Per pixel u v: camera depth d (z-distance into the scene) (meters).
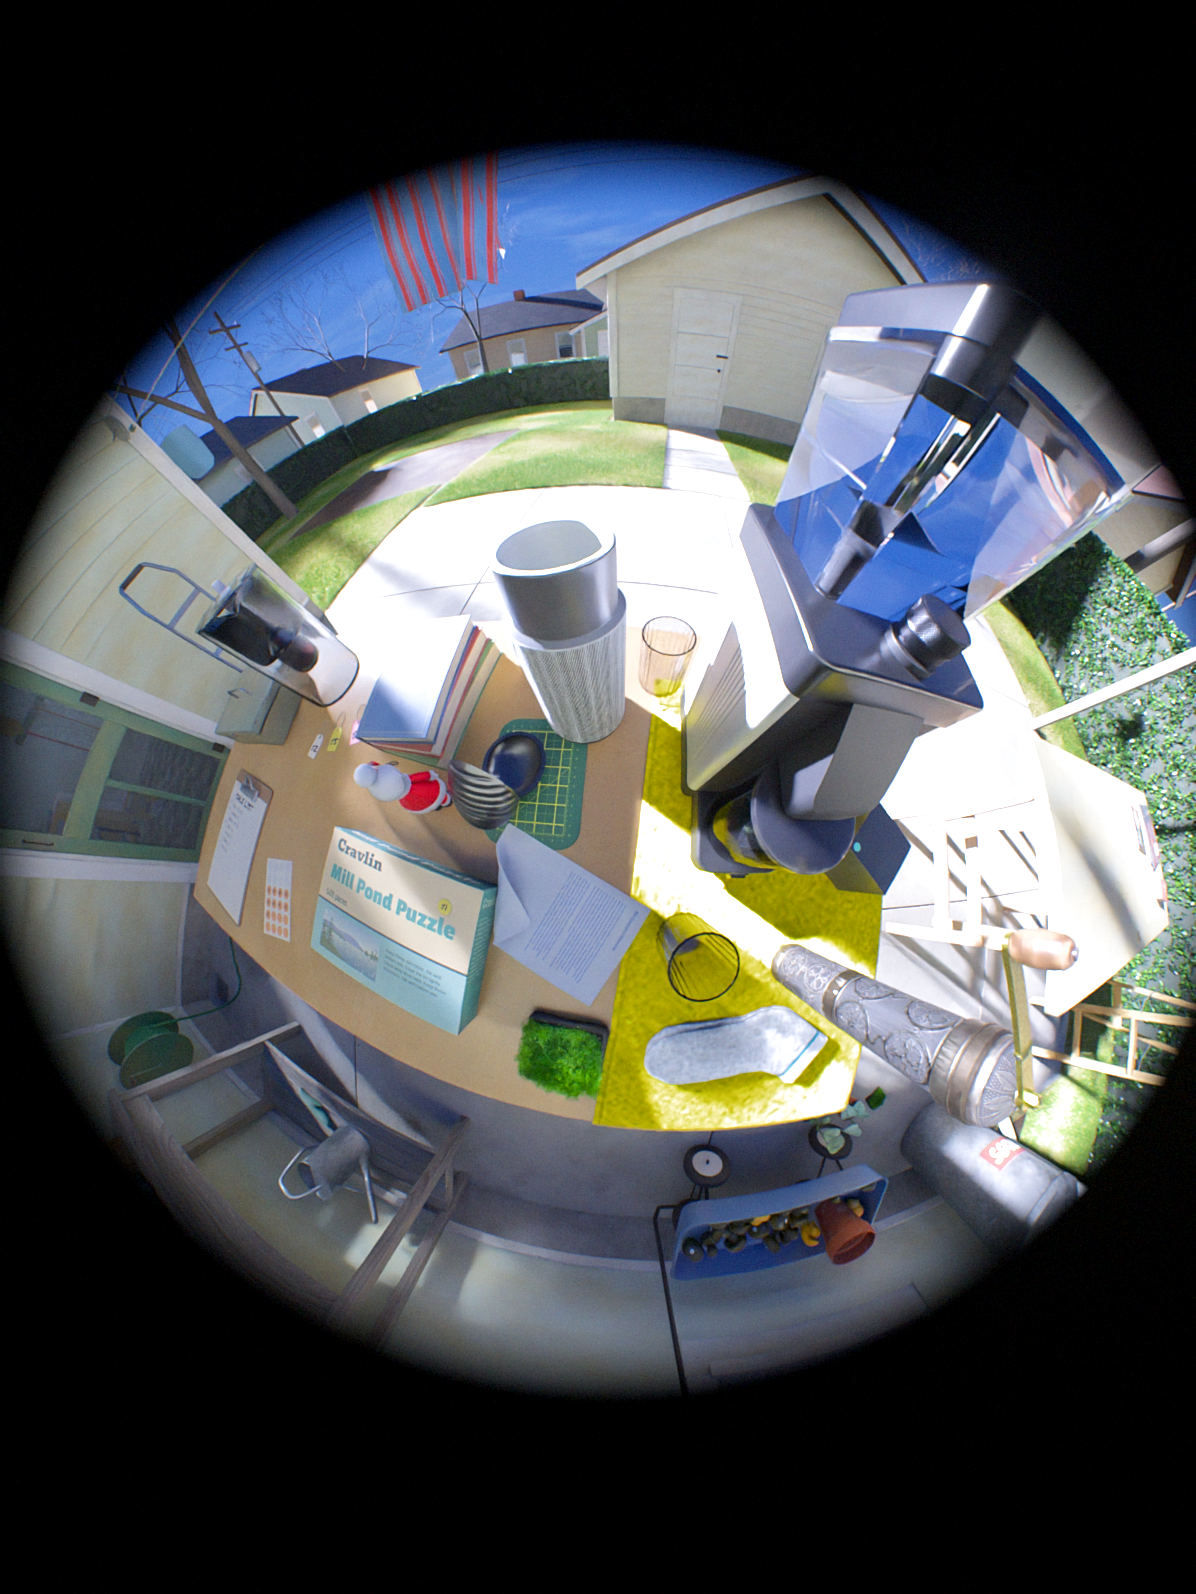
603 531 0.163
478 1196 0.478
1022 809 0.965
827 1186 0.324
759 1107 0.210
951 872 0.913
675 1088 0.230
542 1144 0.640
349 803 0.354
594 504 1.846
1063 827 0.266
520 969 0.287
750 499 1.925
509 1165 0.588
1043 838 0.292
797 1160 0.537
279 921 0.289
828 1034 0.237
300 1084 0.488
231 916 0.279
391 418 4.005
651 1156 0.615
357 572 1.790
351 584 1.730
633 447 2.441
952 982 0.733
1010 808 0.978
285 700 0.386
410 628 0.349
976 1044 0.054
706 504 1.848
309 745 0.390
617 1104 0.225
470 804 0.256
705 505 1.840
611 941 0.296
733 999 0.265
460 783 0.249
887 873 0.225
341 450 4.290
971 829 0.739
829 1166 0.493
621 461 2.195
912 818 1.017
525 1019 0.267
